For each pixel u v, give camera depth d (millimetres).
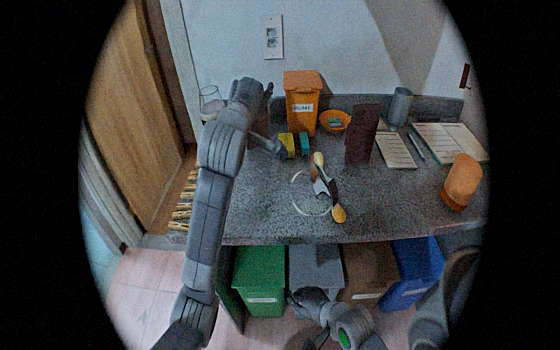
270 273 868
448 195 461
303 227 456
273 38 649
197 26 632
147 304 1170
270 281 844
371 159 605
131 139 1372
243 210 497
